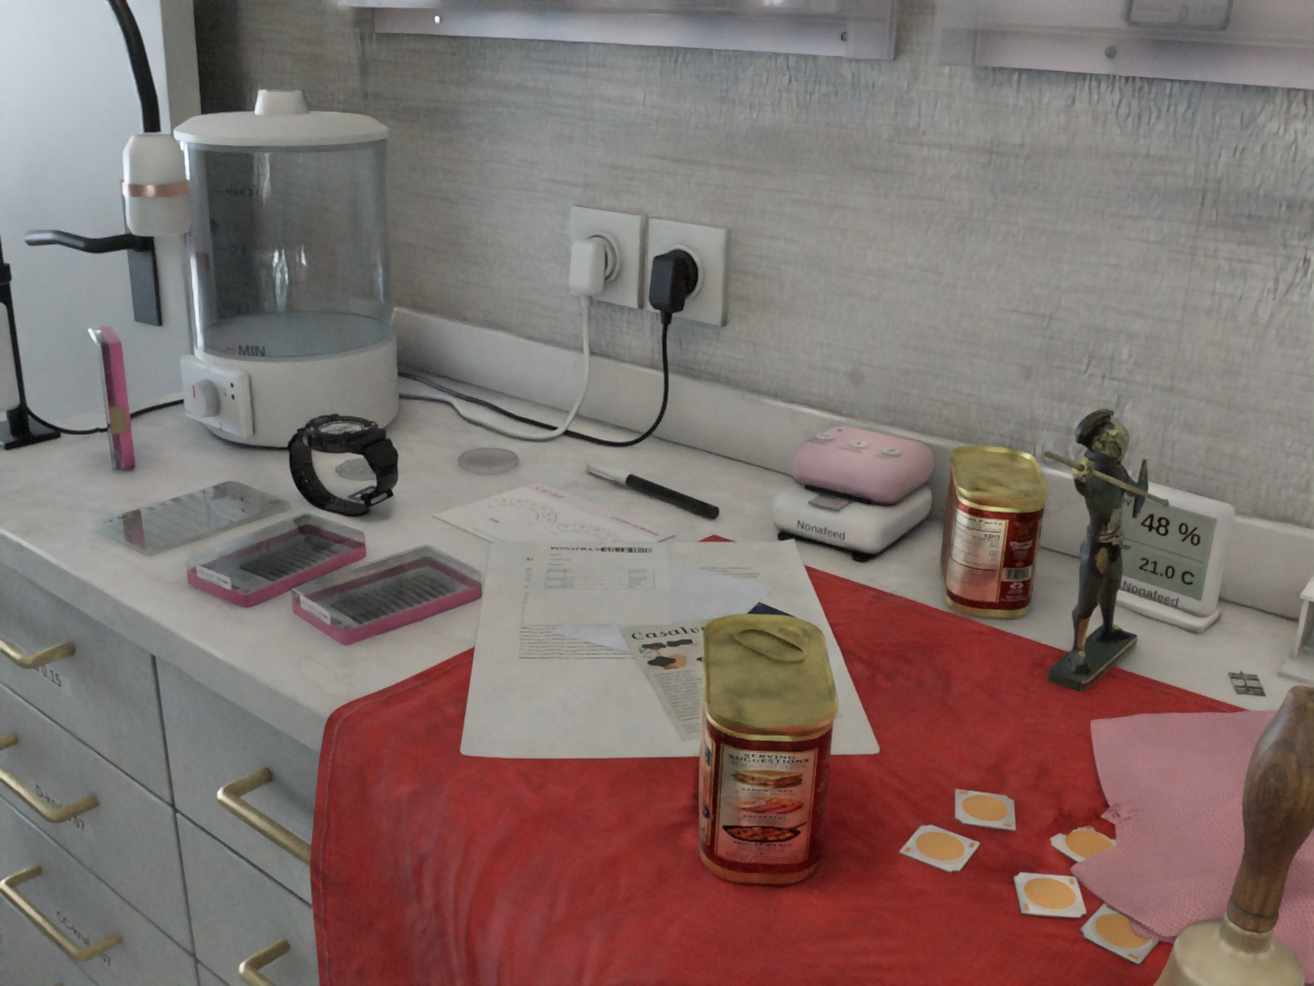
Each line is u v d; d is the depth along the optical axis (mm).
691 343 1109
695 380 1102
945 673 750
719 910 544
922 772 650
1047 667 760
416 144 1264
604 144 1114
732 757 540
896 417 999
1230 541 842
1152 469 880
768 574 872
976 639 792
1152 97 817
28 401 1522
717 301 1068
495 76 1174
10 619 966
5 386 1040
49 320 1454
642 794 626
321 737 696
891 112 936
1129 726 674
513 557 886
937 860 579
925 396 978
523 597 830
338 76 1312
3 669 1003
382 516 953
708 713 543
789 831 551
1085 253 872
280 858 786
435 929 612
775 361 1058
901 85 925
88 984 1069
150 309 1346
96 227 1363
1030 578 815
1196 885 540
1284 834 415
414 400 1228
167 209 845
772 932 532
